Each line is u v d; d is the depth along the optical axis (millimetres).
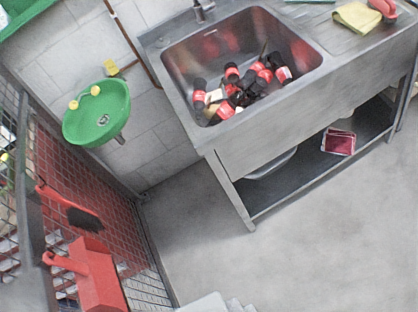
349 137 1497
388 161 1576
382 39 902
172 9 1181
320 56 951
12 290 260
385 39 900
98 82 1160
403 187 1466
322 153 1517
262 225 1610
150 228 1784
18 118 940
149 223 1805
